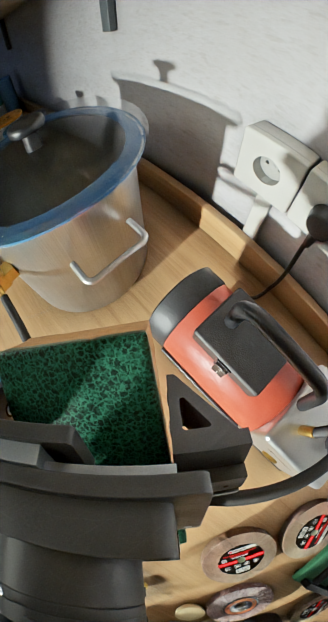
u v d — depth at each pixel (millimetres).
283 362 237
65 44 284
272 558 259
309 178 206
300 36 97
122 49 246
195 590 256
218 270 449
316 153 209
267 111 212
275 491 122
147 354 107
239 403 267
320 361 399
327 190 198
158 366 398
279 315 425
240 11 103
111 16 170
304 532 273
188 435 95
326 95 141
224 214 436
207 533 307
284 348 185
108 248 293
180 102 292
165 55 222
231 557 266
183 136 353
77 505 52
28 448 65
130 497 53
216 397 289
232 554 268
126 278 389
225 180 367
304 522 281
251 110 227
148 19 166
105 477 58
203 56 193
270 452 261
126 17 172
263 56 148
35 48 335
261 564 256
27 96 644
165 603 241
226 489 101
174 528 51
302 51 113
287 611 199
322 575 206
